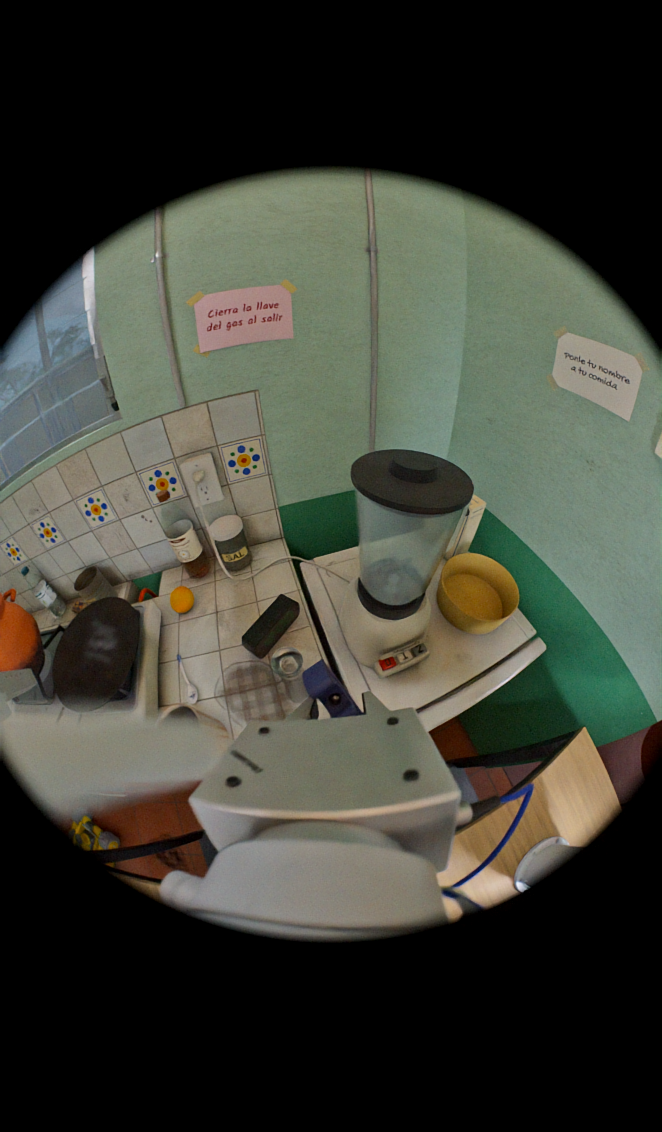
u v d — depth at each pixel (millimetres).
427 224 239
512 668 437
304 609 598
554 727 479
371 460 302
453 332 486
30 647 292
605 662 340
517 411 464
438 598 559
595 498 341
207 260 240
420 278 364
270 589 642
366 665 467
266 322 382
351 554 707
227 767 81
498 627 513
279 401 519
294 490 695
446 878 148
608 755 590
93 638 405
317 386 521
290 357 455
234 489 621
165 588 650
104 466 438
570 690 440
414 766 74
